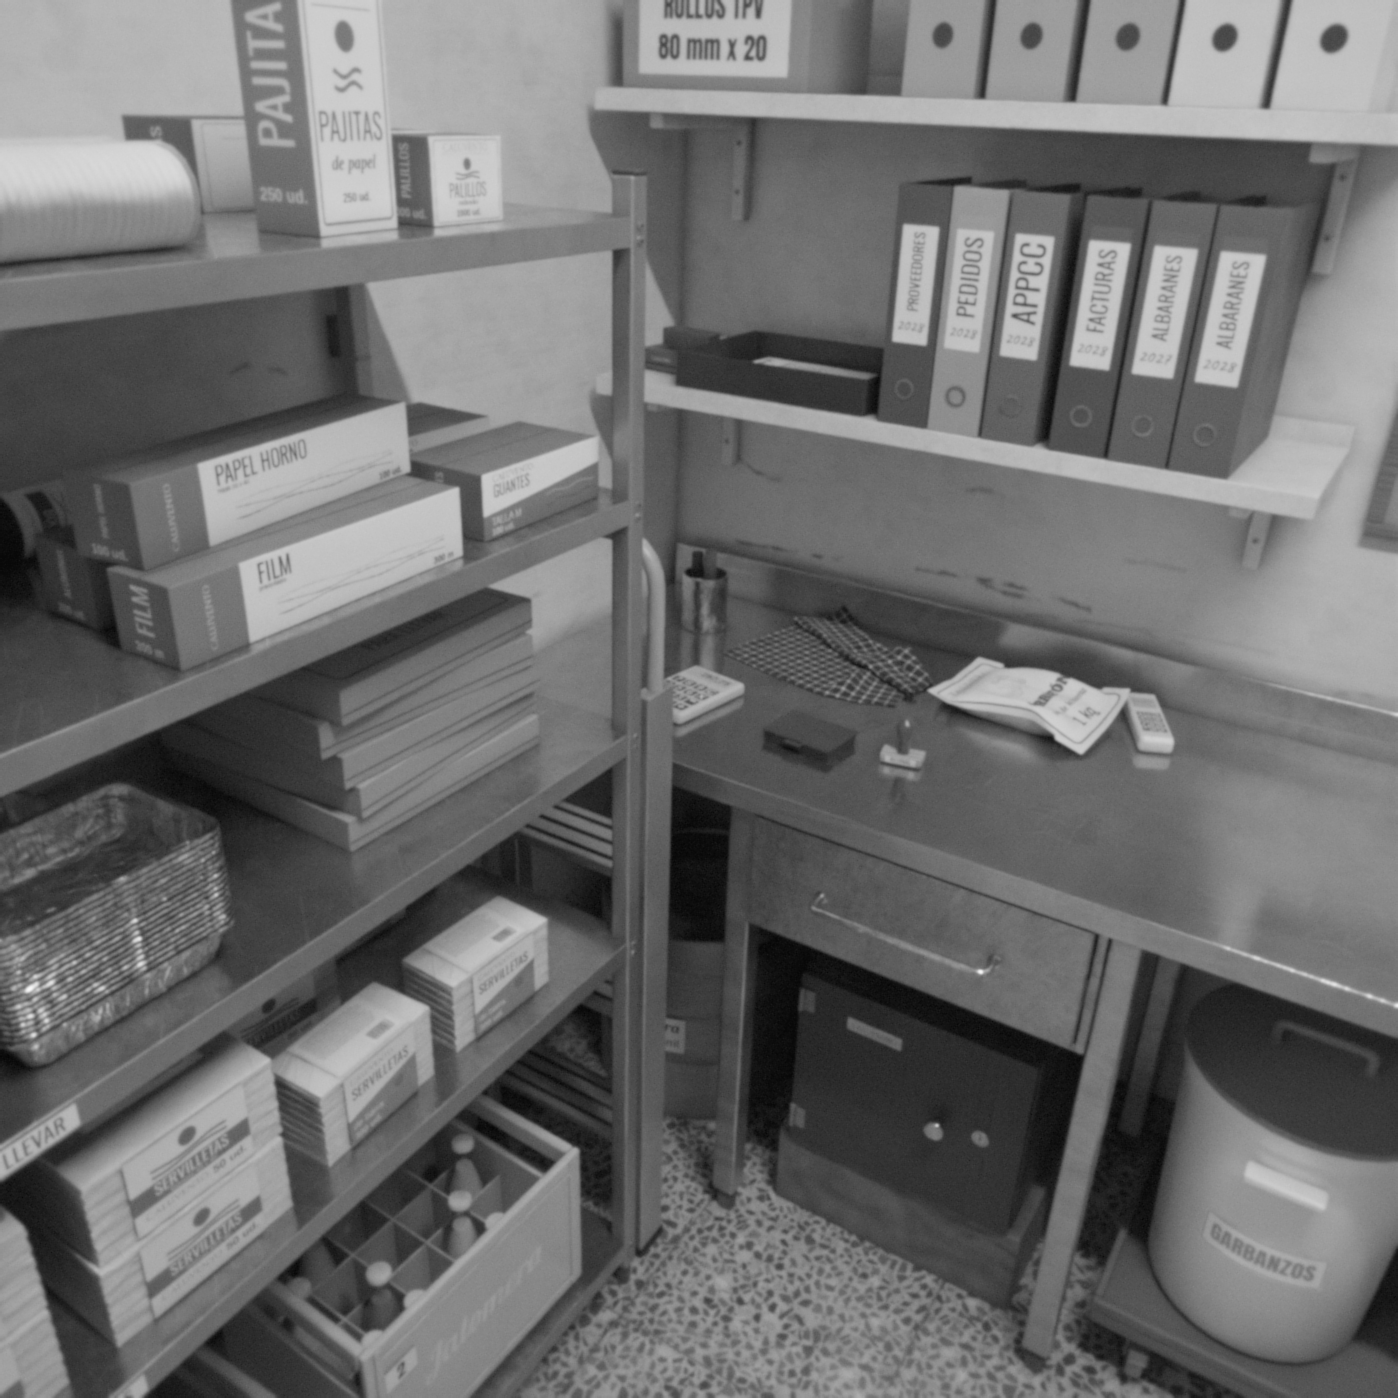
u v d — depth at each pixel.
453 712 1.345
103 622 1.020
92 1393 1.077
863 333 2.054
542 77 1.768
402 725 1.288
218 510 1.006
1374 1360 1.755
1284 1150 1.574
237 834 1.299
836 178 1.985
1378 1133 1.562
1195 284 1.491
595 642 2.129
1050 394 1.678
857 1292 1.977
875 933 1.628
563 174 1.859
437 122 1.624
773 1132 2.276
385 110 1.043
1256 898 1.499
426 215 1.111
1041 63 1.507
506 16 1.679
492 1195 1.867
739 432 2.250
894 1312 1.946
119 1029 1.028
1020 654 2.074
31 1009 0.939
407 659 1.256
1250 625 1.890
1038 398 1.642
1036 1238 2.036
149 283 0.836
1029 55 1.511
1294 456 1.674
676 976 2.157
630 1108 1.809
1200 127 1.427
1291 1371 1.735
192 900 1.047
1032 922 1.537
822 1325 1.921
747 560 2.301
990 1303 1.963
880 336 2.041
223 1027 1.073
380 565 1.115
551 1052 2.091
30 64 1.177
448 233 1.070
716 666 2.056
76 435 1.312
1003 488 2.021
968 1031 1.805
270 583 1.010
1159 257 1.501
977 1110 1.824
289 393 1.534
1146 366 1.554
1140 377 1.562
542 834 1.776
